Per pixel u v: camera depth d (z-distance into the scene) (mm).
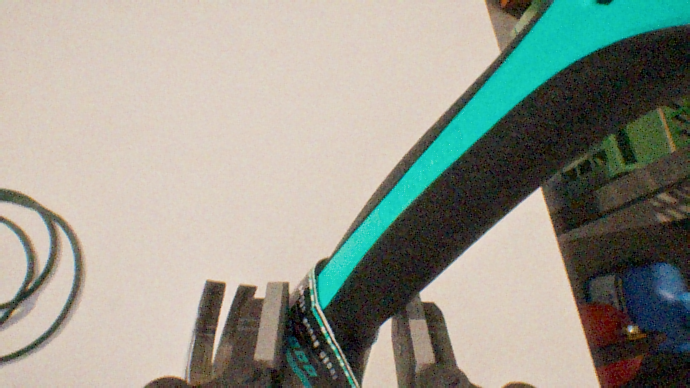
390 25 628
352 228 164
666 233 1461
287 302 176
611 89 100
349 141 586
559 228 976
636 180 761
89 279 522
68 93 566
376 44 620
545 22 112
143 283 526
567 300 567
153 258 533
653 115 1281
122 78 577
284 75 598
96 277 523
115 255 530
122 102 570
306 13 620
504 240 577
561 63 106
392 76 612
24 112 556
